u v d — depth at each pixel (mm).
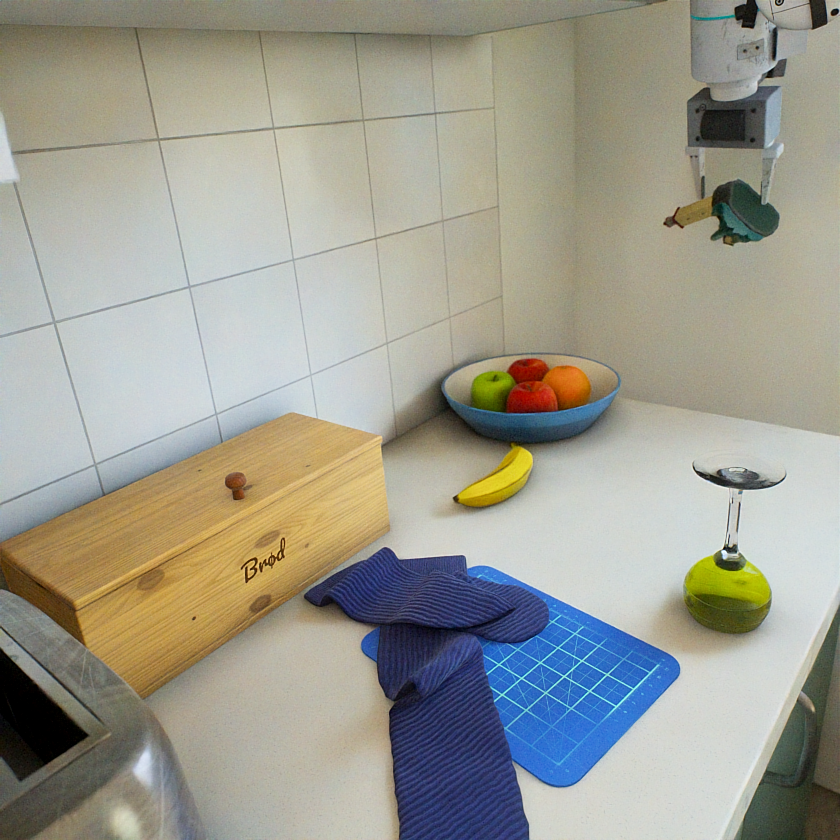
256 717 606
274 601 738
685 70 1197
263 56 805
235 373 857
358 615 713
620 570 750
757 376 1297
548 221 1344
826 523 796
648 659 625
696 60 880
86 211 689
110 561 616
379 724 588
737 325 1288
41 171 652
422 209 1057
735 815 499
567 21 1268
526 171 1258
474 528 850
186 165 759
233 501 696
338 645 681
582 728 563
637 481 919
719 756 531
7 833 302
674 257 1317
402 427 1116
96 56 670
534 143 1261
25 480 693
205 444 843
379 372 1052
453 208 1111
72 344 703
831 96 1082
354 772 547
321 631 702
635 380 1454
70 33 649
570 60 1299
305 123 866
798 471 907
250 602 711
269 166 839
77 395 716
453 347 1178
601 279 1424
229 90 781
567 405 1082
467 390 1184
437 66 1024
